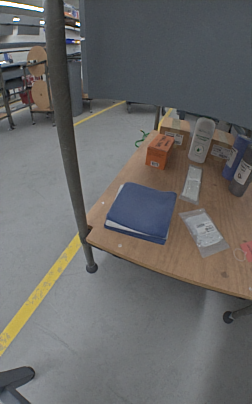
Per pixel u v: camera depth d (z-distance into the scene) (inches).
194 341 14.09
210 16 4.40
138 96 9.02
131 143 56.38
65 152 10.34
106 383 11.14
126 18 6.19
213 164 26.41
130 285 21.37
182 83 7.35
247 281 10.79
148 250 14.71
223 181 22.55
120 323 17.21
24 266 23.31
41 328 16.23
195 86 7.10
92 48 8.15
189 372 11.08
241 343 12.11
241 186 18.58
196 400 8.29
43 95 67.88
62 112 8.61
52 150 53.81
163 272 13.22
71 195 12.93
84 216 14.88
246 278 11.04
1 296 18.94
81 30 7.95
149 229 15.14
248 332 12.92
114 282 21.83
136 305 19.03
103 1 5.86
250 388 7.55
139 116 83.47
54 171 43.91
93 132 65.04
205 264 12.97
